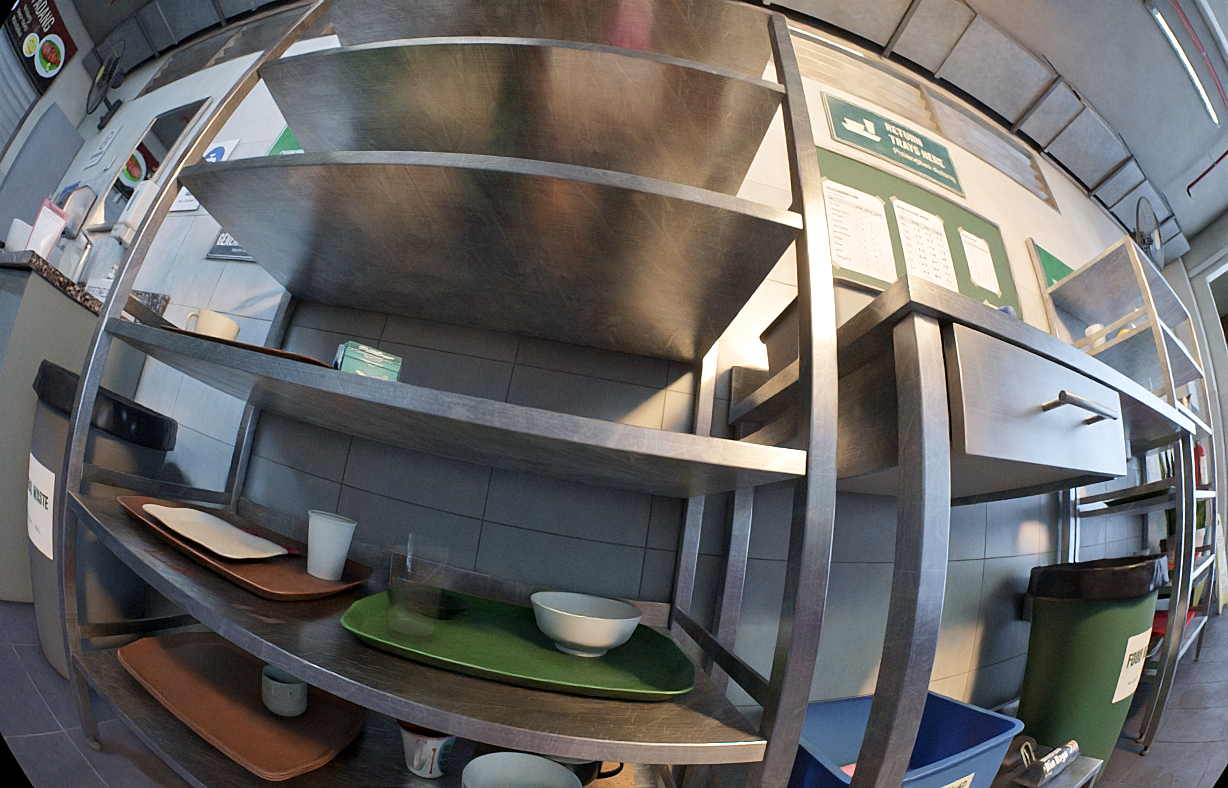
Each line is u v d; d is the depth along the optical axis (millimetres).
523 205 468
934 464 302
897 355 362
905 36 1265
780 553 773
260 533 574
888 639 282
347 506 713
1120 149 1079
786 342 705
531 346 845
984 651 727
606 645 464
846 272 969
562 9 649
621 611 564
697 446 351
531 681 344
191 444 688
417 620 464
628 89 558
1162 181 1089
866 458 438
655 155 682
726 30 653
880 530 804
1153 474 983
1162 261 1106
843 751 530
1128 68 714
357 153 410
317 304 823
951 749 420
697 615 726
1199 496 444
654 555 753
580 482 752
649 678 422
